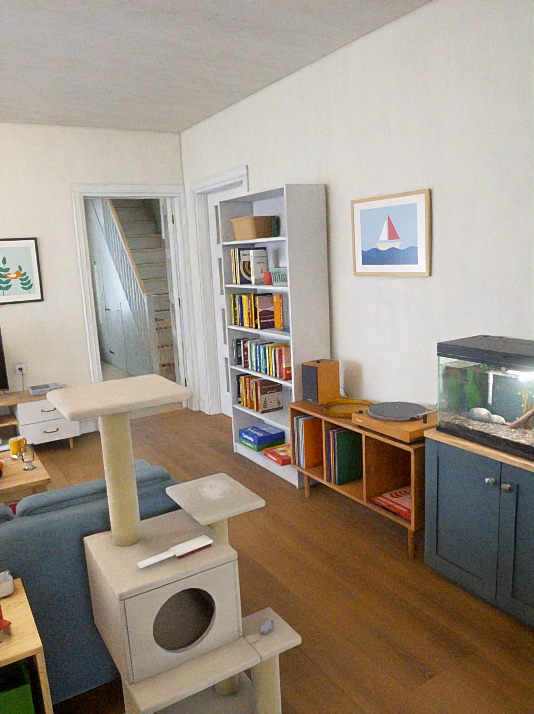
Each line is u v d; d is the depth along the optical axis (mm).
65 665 1788
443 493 2502
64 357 4961
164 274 8035
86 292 4971
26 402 4442
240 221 3947
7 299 4639
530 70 2274
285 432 4289
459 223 2691
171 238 5499
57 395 1544
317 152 3538
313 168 3596
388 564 2768
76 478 4076
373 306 3298
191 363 5615
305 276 3506
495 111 2439
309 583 2645
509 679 1986
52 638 1752
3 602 1530
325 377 3395
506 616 2328
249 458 4292
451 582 2589
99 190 4909
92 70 3373
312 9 2674
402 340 3133
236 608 1614
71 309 4937
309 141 3592
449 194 2717
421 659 2112
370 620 2355
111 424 1575
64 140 4715
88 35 2839
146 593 1456
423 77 2746
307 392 3448
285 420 3885
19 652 1327
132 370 7578
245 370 4116
